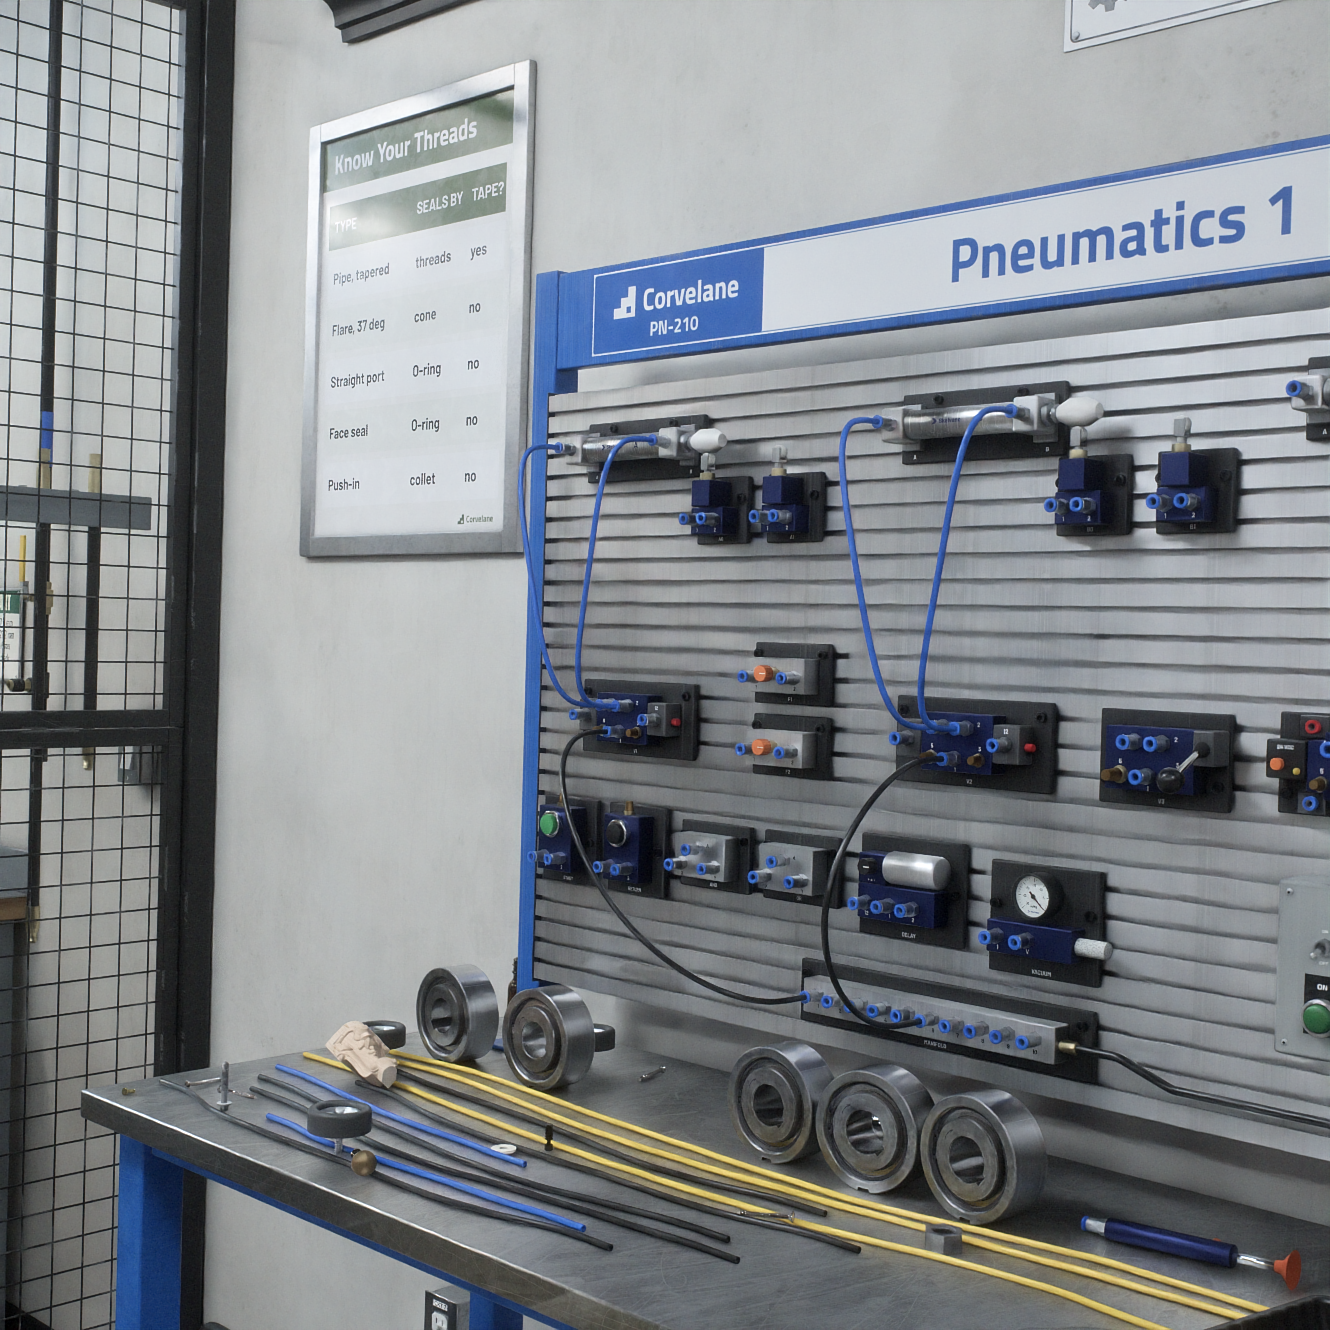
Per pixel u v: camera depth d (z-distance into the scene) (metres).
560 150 2.361
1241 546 1.505
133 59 3.149
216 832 2.934
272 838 2.819
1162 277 1.571
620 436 1.975
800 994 1.766
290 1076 1.975
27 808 3.401
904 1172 1.587
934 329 1.936
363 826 2.651
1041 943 1.600
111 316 3.195
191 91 2.877
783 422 1.862
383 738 2.619
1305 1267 1.449
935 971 1.731
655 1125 1.817
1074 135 1.816
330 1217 1.576
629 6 2.273
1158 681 1.557
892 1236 1.497
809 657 1.823
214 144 2.895
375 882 2.629
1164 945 1.551
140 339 3.122
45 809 3.350
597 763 2.053
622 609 2.027
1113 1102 1.584
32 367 3.405
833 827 1.821
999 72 1.881
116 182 3.187
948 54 1.926
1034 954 1.605
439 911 2.523
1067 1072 1.608
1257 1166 1.668
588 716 2.012
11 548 3.459
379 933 2.621
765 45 2.111
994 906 1.658
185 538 2.892
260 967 2.839
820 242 1.844
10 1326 3.420
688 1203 1.556
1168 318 1.741
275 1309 2.800
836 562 1.810
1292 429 1.484
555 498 2.122
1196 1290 1.381
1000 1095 1.546
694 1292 1.356
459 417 2.493
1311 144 1.478
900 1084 1.604
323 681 2.726
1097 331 1.796
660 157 2.231
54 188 3.241
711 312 1.951
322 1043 2.719
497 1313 2.220
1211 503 1.502
